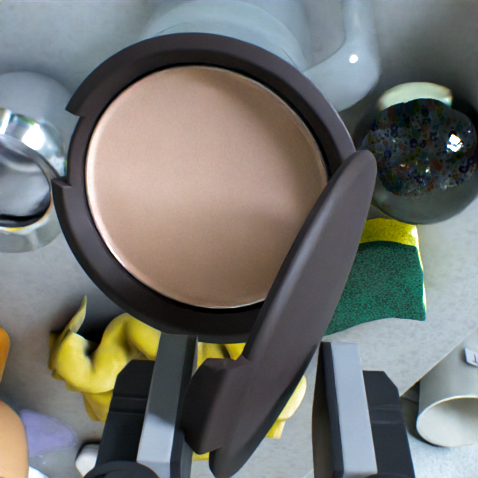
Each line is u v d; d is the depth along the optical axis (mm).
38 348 621
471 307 541
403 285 497
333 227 129
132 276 205
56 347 580
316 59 428
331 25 413
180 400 132
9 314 597
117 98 187
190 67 179
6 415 641
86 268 202
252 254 194
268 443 674
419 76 427
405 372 594
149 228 199
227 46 171
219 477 141
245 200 189
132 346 545
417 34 410
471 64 418
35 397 668
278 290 121
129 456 125
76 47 437
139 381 142
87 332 600
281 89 173
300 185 184
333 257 134
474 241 501
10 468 614
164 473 120
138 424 132
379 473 116
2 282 574
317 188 184
